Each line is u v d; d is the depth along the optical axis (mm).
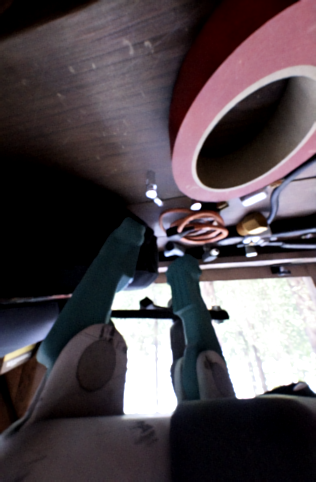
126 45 80
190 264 90
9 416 426
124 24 74
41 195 137
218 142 135
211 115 76
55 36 77
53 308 121
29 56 83
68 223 143
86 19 72
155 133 125
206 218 238
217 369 51
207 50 68
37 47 80
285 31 52
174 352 200
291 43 55
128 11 71
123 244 69
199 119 78
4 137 124
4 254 114
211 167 145
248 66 60
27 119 112
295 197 229
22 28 75
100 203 167
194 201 184
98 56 83
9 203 125
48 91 97
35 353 493
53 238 129
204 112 75
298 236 428
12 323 86
